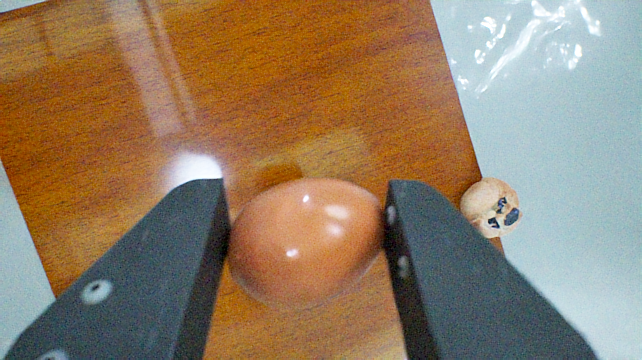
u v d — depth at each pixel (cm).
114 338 8.2
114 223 32.6
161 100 32.7
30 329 8.4
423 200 12.3
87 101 32.0
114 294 9.1
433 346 8.5
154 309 8.8
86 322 8.5
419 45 35.6
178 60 32.8
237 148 33.7
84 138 32.0
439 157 36.3
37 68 31.4
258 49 33.7
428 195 12.5
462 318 8.8
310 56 34.3
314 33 34.3
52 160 31.8
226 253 13.5
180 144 33.1
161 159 32.9
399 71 35.5
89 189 32.2
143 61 32.4
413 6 35.4
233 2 33.3
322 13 34.3
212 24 33.1
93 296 9.0
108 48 32.0
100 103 32.1
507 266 10.2
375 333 36.0
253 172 34.0
